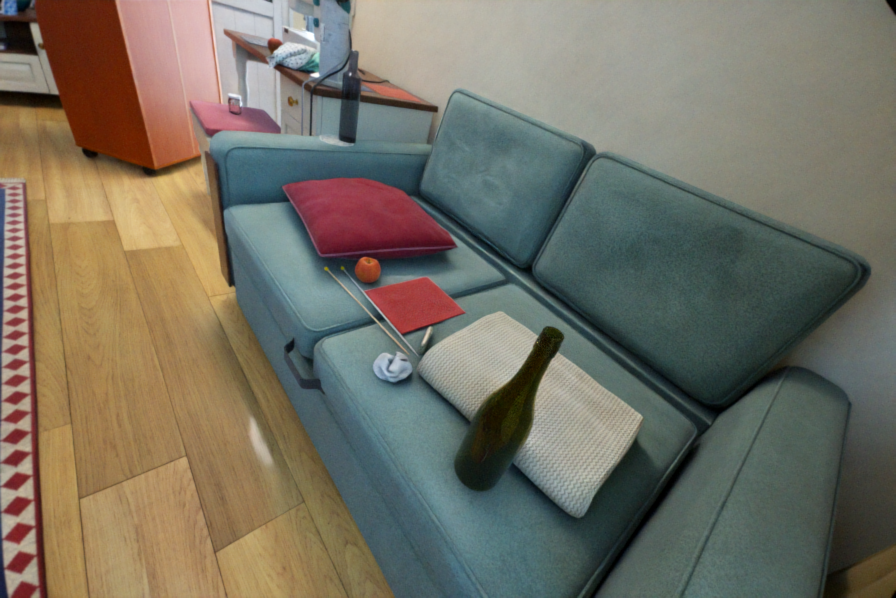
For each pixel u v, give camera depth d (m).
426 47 1.560
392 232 0.995
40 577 0.698
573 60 1.117
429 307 0.916
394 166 1.406
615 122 1.066
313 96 1.277
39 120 2.173
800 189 0.816
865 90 0.720
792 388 0.746
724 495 0.502
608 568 0.556
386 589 0.816
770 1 0.789
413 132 1.576
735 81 0.856
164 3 1.751
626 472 0.675
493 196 1.226
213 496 0.876
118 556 0.756
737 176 0.890
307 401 0.915
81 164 1.906
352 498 0.812
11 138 1.935
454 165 1.344
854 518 0.875
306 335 0.780
